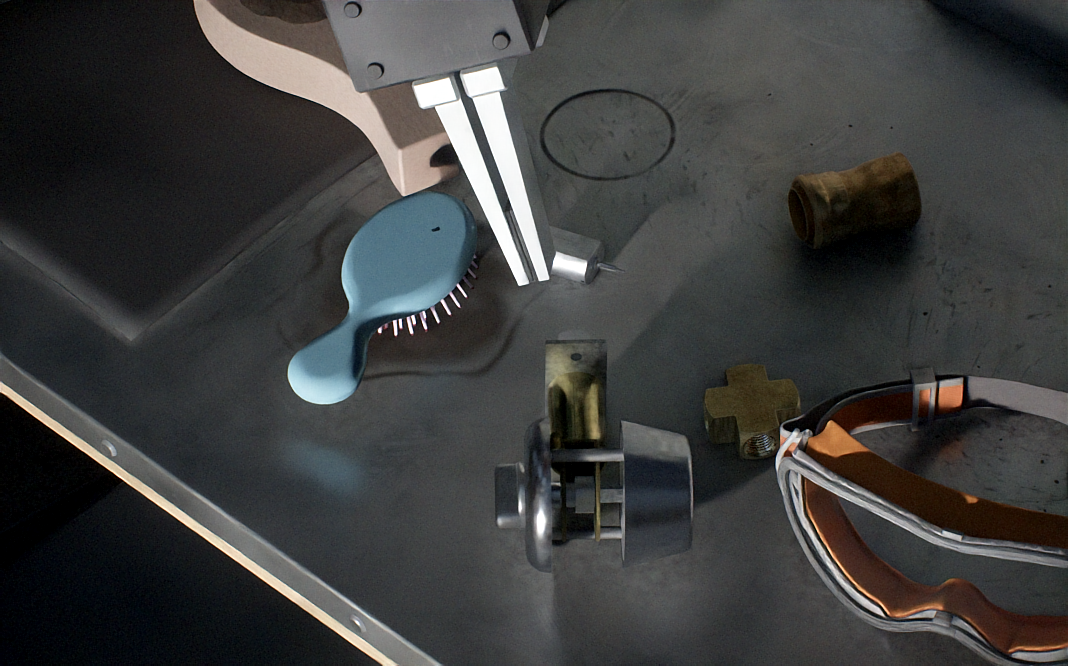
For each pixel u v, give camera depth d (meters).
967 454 1.308
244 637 1.773
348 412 1.342
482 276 1.394
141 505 1.845
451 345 1.366
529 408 1.339
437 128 1.415
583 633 1.254
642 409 1.335
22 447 2.494
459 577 1.277
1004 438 1.313
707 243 1.401
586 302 1.380
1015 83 1.463
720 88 1.472
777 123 1.453
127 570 1.811
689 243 1.402
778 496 1.298
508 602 1.266
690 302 1.377
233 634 1.775
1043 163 1.425
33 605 1.797
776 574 1.269
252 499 1.311
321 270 1.402
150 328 1.383
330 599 1.282
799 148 1.441
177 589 1.799
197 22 1.521
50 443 2.495
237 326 1.381
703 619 1.255
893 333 1.358
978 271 1.381
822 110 1.457
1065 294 1.368
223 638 1.773
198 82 1.491
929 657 1.236
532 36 1.141
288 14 1.482
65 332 1.384
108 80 1.495
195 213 1.427
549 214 1.419
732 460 1.312
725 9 1.510
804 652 1.241
